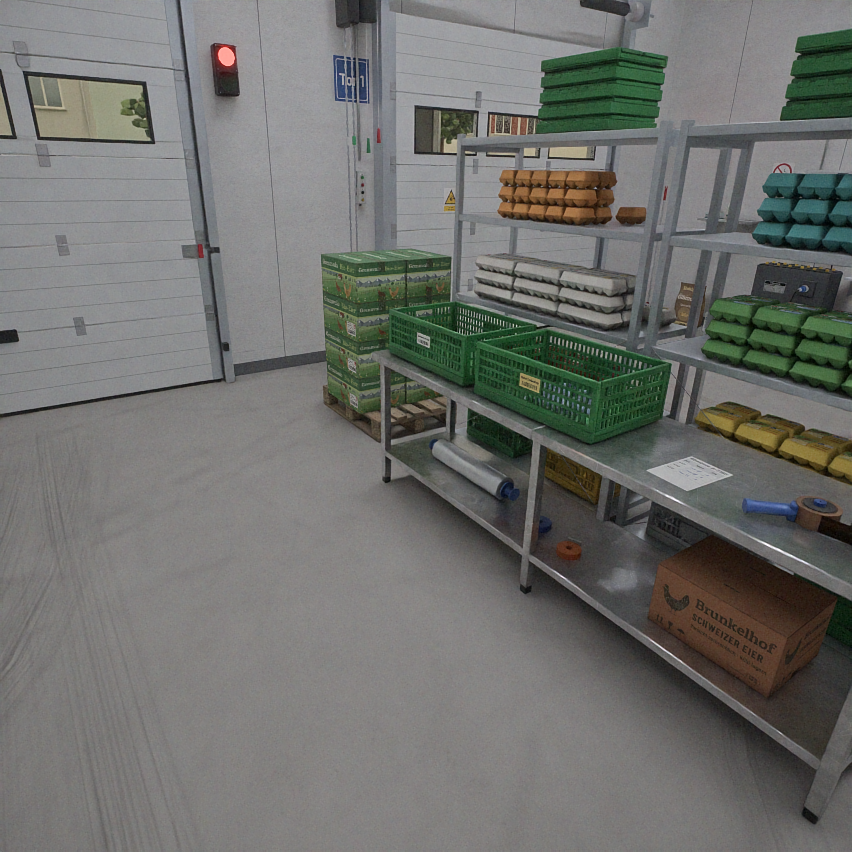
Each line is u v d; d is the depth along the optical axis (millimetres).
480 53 4986
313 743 1755
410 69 4697
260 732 1786
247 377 4818
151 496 3053
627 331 2488
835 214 1703
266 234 4607
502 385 2279
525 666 2043
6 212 3600
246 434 3785
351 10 4086
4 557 2559
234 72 3991
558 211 2548
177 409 4156
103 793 1604
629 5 5437
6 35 3339
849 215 1675
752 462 1889
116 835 1504
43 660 2031
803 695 1696
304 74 4373
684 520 2375
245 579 2449
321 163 4660
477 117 5168
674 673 2025
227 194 4355
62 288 3890
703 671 1772
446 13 4816
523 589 2389
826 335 1792
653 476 1790
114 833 1508
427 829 1531
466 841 1505
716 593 1761
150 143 3890
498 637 2168
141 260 4093
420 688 1948
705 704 1909
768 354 1950
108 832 1510
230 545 2668
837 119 1637
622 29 5862
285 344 4999
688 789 1643
